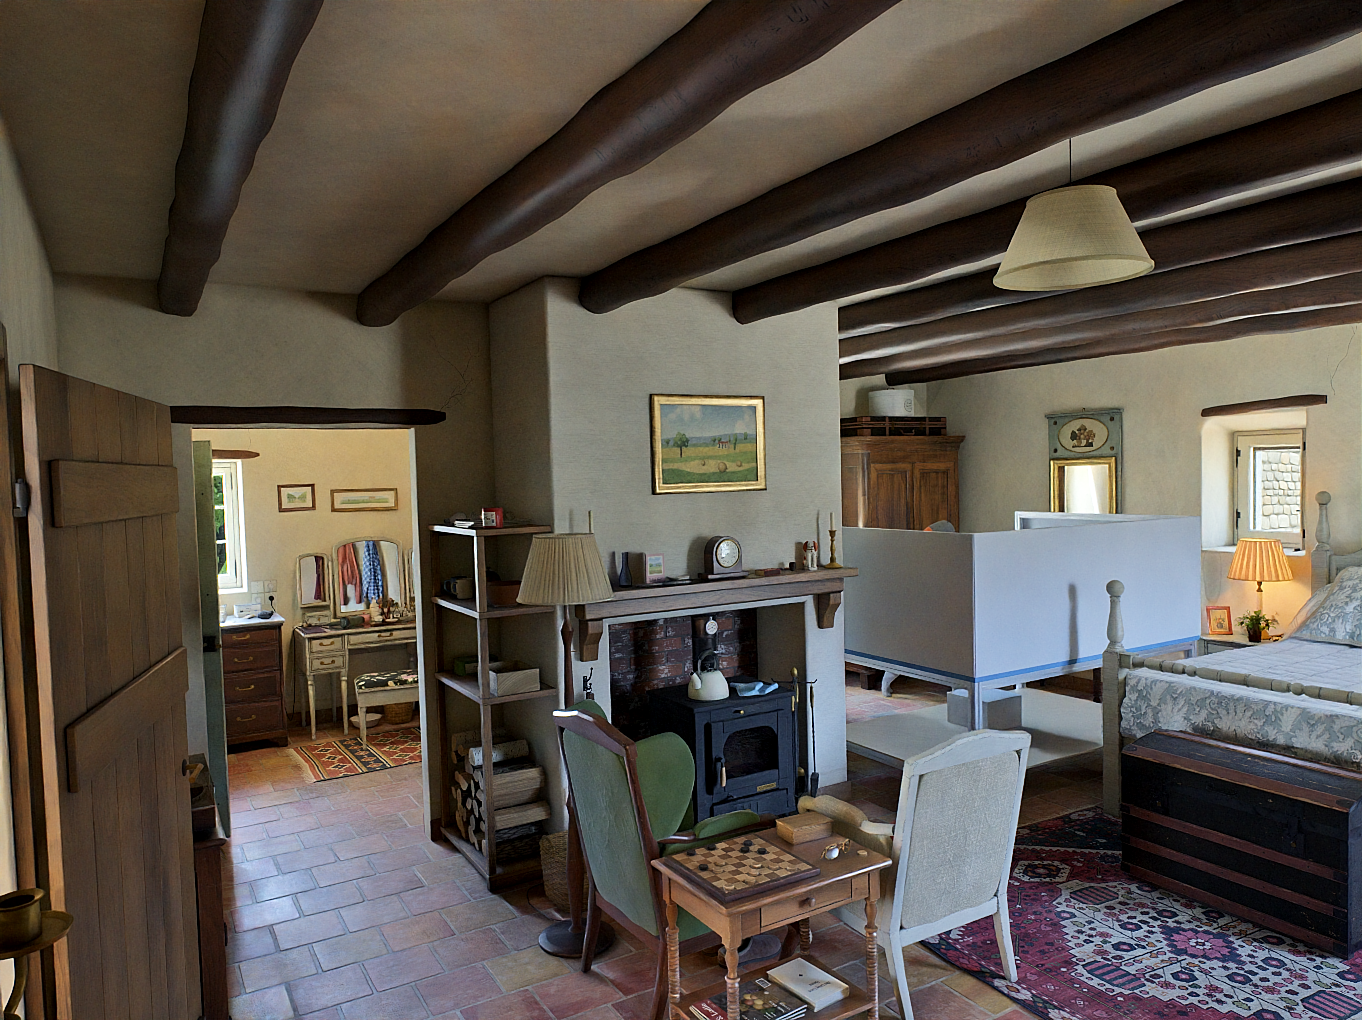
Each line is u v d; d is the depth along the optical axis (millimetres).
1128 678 4728
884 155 2545
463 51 1970
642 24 1874
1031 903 3850
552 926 3731
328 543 7086
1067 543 4902
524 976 3409
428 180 2810
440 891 4133
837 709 5075
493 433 4802
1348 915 3313
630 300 4028
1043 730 5542
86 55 1941
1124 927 3631
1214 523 6634
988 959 3423
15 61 1959
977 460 8224
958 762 3019
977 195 3125
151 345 4032
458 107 2266
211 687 4761
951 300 4526
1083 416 7267
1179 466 6658
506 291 4510
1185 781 3804
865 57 2052
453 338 4704
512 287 4420
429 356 4645
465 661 4564
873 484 7636
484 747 4079
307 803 5319
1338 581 5489
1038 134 2153
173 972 2467
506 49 1967
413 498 4690
